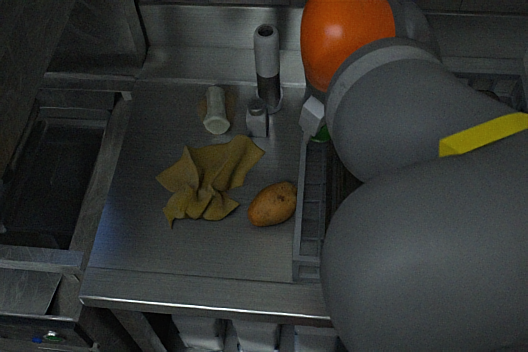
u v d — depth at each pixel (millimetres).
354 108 518
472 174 364
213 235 1198
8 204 1457
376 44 561
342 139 529
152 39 1494
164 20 1434
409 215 355
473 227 340
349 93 529
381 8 681
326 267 391
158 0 1401
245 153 1298
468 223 342
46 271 1203
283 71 1431
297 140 1325
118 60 1462
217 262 1163
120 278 1140
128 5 1344
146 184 1280
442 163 384
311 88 807
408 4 711
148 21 1443
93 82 1466
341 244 378
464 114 453
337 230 389
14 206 1446
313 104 870
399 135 484
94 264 1175
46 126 1593
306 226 1198
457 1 1306
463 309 341
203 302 1102
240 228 1204
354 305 364
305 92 1276
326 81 715
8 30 833
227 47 1490
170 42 1497
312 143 1318
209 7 1384
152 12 1416
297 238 1073
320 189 1230
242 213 1224
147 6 1402
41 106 1556
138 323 1349
